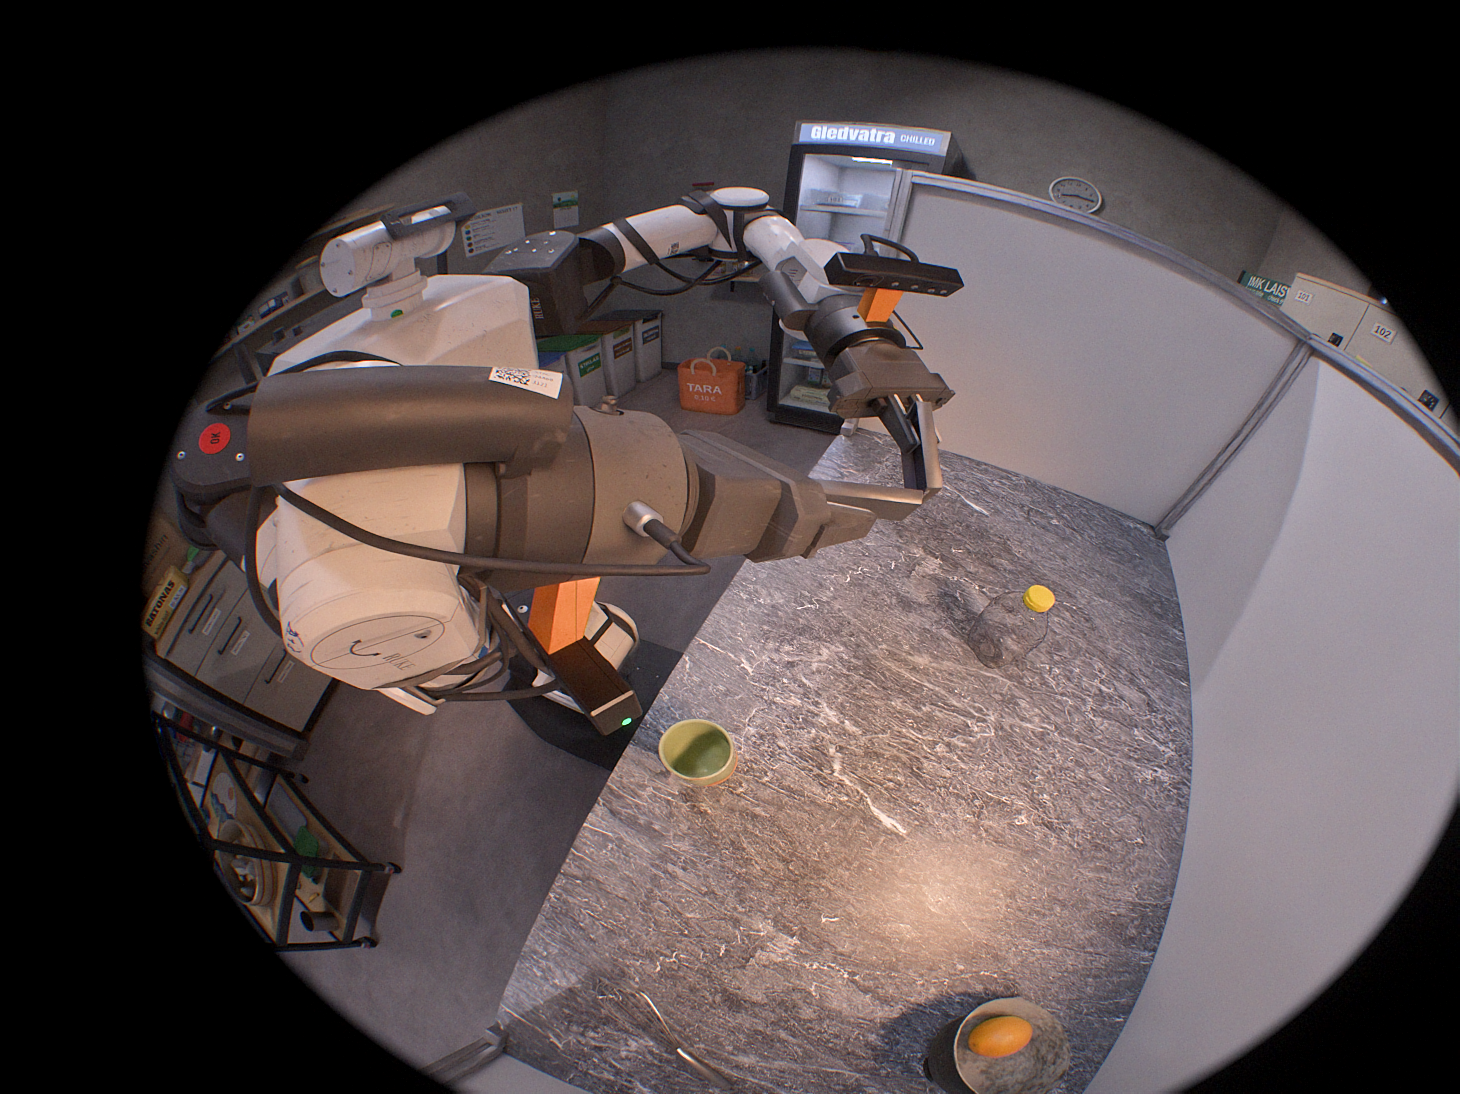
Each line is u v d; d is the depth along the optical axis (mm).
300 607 65
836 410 375
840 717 626
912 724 629
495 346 279
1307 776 342
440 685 257
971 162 1039
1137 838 529
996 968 409
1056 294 604
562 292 339
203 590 465
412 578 91
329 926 481
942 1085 222
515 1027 265
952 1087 212
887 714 635
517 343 302
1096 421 828
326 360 143
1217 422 678
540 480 122
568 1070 232
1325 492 422
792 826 527
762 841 511
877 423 1051
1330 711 346
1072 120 563
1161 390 687
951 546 851
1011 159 950
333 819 867
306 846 618
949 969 410
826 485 323
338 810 897
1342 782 273
